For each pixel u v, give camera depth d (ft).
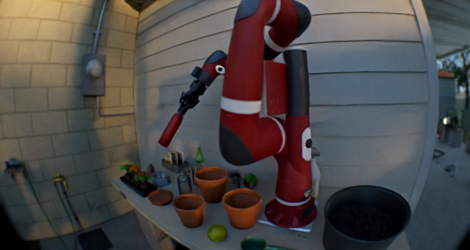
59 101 2.624
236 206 1.794
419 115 1.562
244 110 1.305
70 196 2.389
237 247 1.226
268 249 1.076
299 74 1.597
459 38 2.983
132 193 2.018
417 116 1.583
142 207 1.727
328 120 2.347
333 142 2.312
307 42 2.444
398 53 1.729
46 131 2.143
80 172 2.969
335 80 2.284
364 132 2.058
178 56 3.823
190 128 3.700
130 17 4.658
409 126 1.658
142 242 2.923
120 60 4.532
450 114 5.156
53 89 2.432
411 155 1.600
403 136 1.722
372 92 1.996
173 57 3.917
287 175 1.622
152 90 4.418
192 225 1.481
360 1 1.948
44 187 1.612
